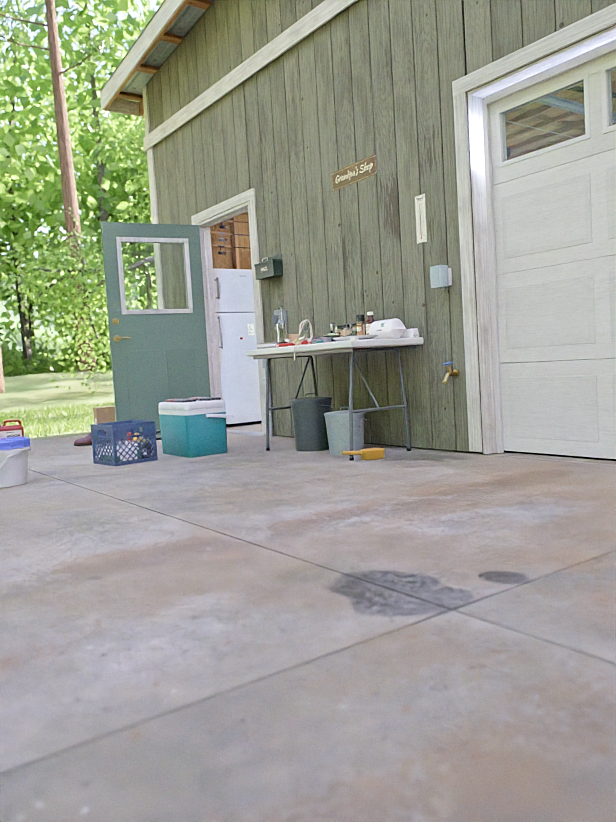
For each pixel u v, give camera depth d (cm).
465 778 100.7
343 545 233.4
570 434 390.2
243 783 102.8
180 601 186.3
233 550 235.5
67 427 889.1
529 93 393.4
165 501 333.2
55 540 266.0
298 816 94.5
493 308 422.7
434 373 452.0
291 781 102.6
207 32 648.1
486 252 421.1
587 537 225.1
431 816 92.8
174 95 712.0
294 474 392.1
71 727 122.4
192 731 118.6
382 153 473.7
